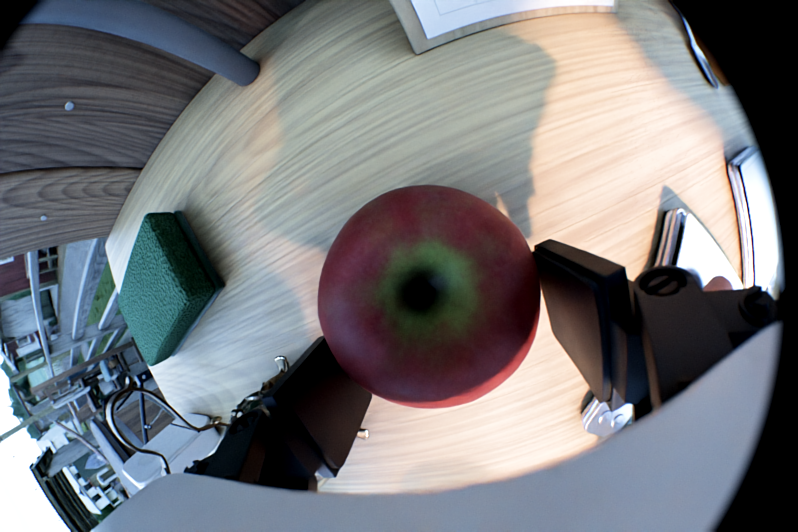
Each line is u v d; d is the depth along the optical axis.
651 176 0.061
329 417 0.071
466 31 0.073
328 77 0.104
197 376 0.195
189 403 0.215
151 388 2.053
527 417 0.112
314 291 0.135
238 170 0.133
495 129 0.088
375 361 0.059
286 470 0.056
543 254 0.056
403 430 0.139
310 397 0.068
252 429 0.052
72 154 0.094
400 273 0.060
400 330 0.058
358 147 0.110
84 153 0.103
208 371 0.186
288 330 0.147
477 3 0.057
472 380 0.052
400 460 0.146
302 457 0.058
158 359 0.169
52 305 4.716
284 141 0.120
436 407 0.061
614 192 0.074
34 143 0.055
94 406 1.724
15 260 2.369
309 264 0.132
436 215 0.055
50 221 0.120
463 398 0.056
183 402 0.220
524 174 0.089
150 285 0.139
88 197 0.143
